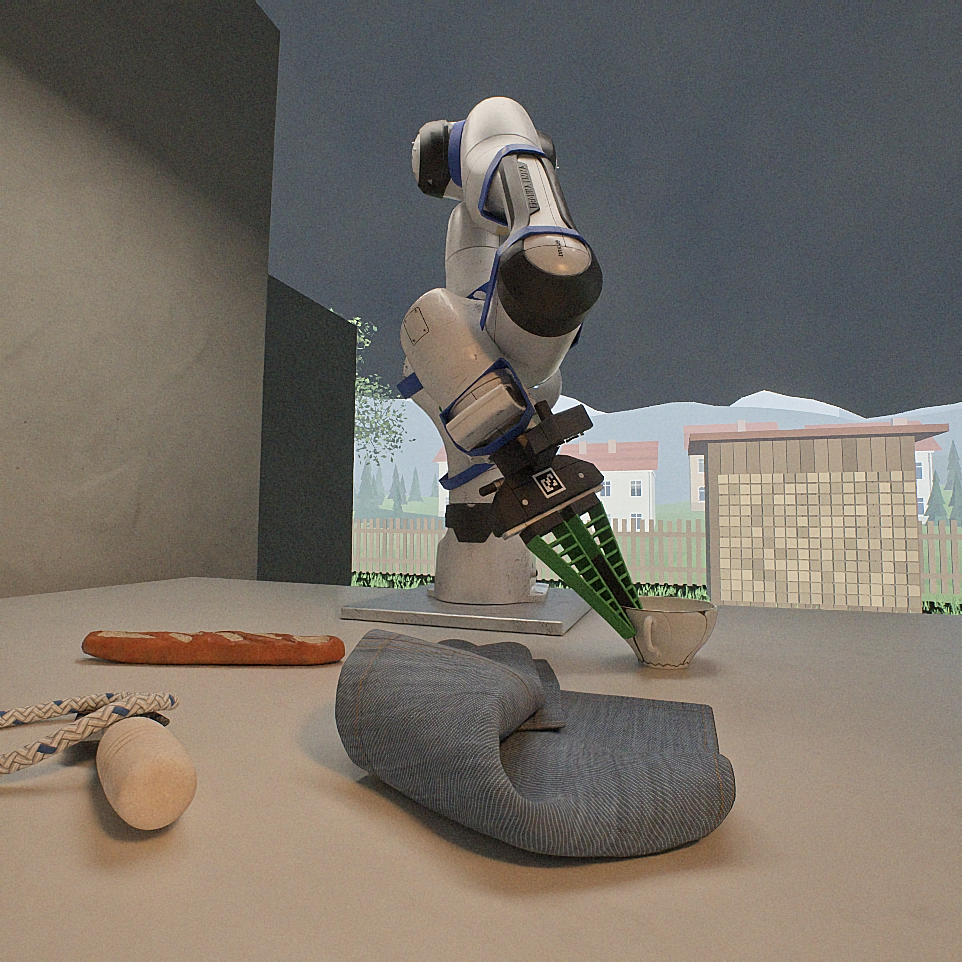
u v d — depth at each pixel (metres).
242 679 0.464
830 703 0.405
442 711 0.255
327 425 4.061
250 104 1.583
